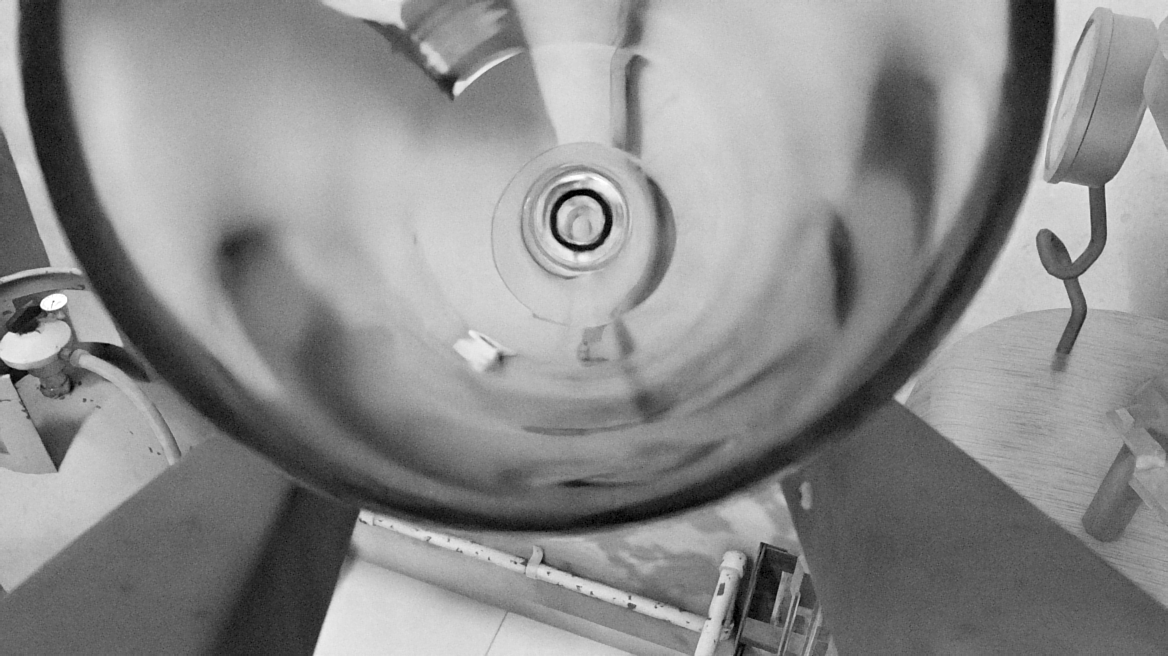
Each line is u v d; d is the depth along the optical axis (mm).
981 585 67
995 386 565
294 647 77
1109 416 431
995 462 523
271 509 77
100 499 1112
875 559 73
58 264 1325
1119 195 757
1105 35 456
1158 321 618
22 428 1051
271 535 74
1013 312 853
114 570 69
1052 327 608
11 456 1081
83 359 1075
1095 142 463
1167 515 390
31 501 1097
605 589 1303
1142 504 497
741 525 1157
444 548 1423
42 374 1102
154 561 70
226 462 83
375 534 1468
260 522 75
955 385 570
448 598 1484
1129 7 674
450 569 1453
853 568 78
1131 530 486
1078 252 798
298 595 79
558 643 1430
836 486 84
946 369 584
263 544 73
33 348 1072
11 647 61
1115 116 454
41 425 1109
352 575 1511
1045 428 536
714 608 1108
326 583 88
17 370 1194
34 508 1096
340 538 93
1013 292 841
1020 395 557
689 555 1228
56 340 1086
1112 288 806
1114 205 763
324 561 87
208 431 1236
